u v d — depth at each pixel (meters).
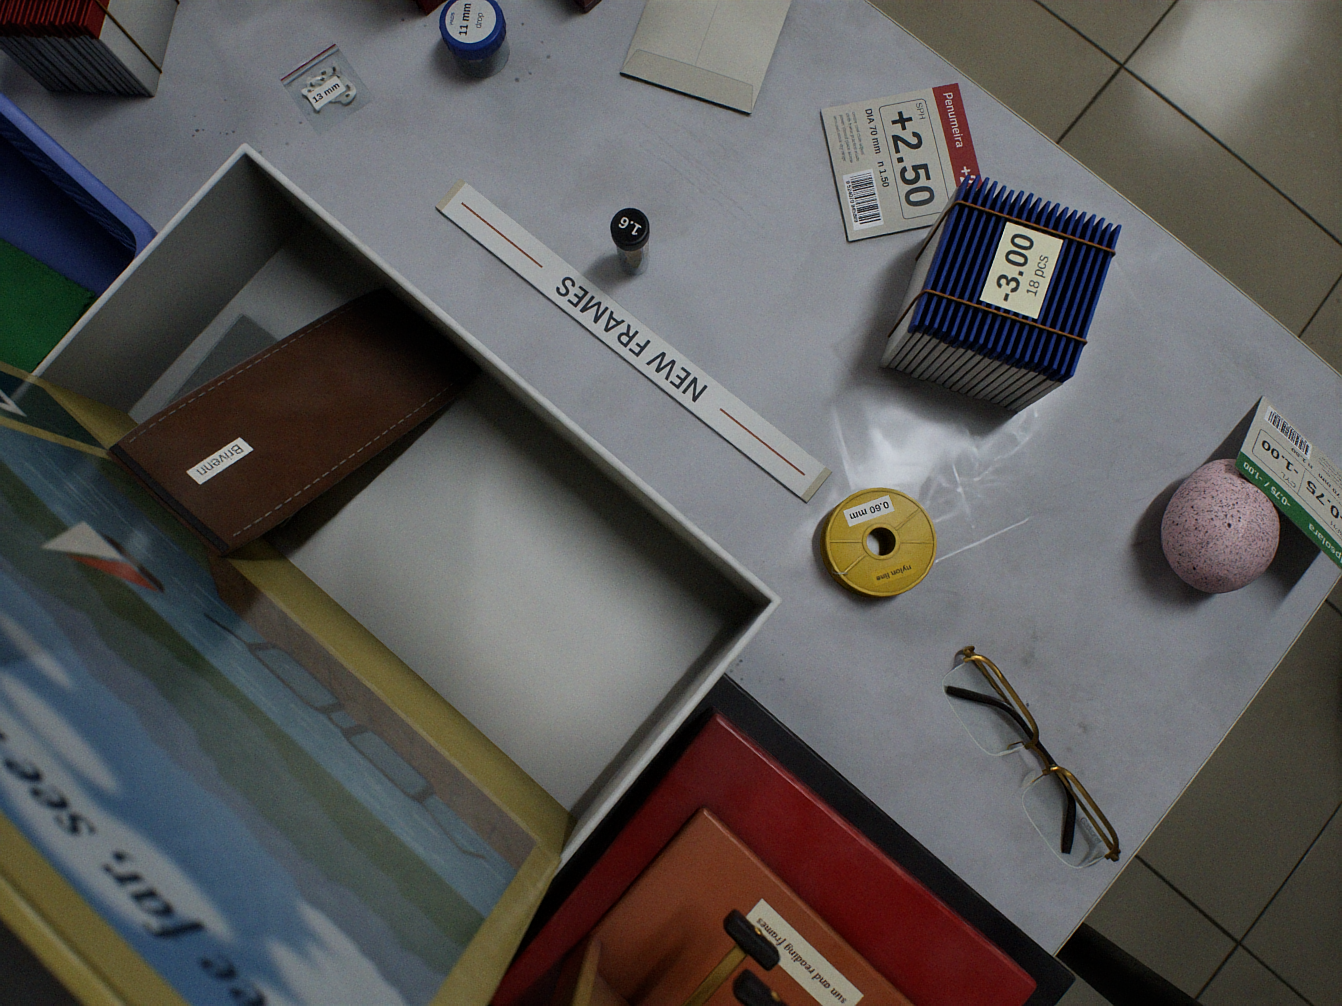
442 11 0.587
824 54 0.613
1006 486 0.575
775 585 0.571
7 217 0.612
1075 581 0.567
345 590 0.533
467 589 0.532
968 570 0.570
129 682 0.270
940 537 0.573
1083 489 0.574
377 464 0.542
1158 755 0.553
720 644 0.524
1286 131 1.476
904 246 0.596
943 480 0.577
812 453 0.581
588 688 0.523
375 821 0.315
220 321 0.555
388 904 0.272
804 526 0.575
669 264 0.599
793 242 0.598
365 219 0.607
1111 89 1.491
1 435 0.359
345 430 0.493
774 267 0.596
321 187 0.611
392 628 0.530
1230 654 0.559
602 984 0.438
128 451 0.449
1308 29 1.498
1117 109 1.486
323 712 0.366
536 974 0.458
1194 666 0.559
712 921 0.451
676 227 0.601
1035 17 1.509
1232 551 0.512
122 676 0.270
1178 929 1.331
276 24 0.626
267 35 0.625
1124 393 0.581
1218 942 1.327
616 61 0.616
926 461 0.579
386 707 0.431
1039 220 0.512
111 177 0.616
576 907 0.461
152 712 0.266
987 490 0.575
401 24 0.623
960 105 0.603
